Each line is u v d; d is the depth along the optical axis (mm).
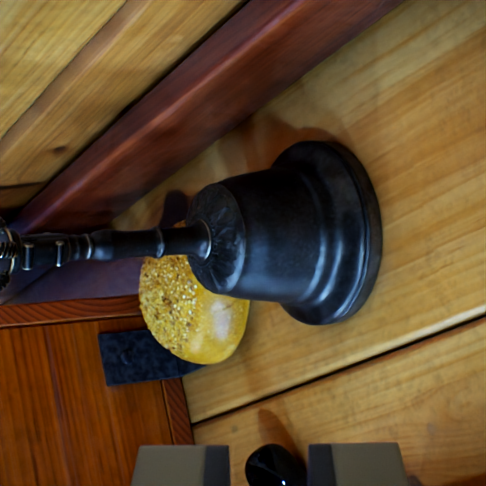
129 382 652
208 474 87
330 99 541
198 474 87
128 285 721
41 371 631
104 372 648
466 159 469
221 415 644
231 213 503
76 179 653
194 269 526
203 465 88
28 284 845
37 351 634
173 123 580
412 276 501
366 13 494
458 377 480
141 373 657
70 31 504
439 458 492
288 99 569
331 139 542
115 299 665
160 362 664
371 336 527
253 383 610
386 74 507
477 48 459
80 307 653
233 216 502
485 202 461
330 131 543
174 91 557
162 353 666
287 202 511
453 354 482
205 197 516
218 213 507
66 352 641
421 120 490
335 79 537
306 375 571
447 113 476
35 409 624
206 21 522
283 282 515
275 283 514
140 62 552
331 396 554
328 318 534
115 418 644
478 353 469
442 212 483
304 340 570
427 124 487
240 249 501
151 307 618
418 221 496
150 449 91
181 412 664
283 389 591
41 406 626
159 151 617
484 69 457
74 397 636
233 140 612
